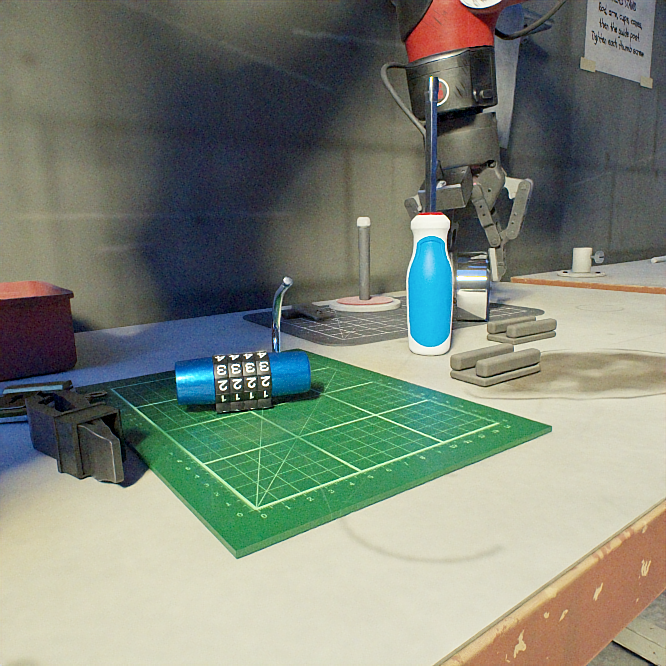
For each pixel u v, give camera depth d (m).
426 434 0.273
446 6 0.499
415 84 0.516
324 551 0.183
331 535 0.193
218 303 0.718
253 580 0.169
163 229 0.661
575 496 0.216
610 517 0.200
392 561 0.177
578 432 0.280
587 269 1.024
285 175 0.753
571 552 0.180
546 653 0.165
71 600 0.162
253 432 0.281
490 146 0.546
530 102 1.060
